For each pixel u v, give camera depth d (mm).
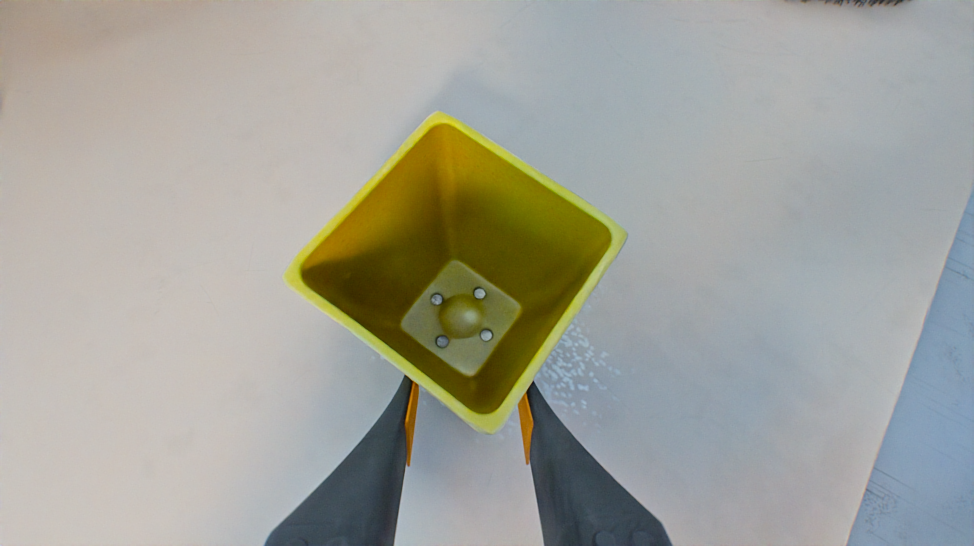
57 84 276
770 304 250
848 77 309
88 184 254
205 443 213
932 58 318
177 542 199
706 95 297
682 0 325
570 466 115
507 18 311
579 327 240
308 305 237
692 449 222
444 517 207
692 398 231
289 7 305
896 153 289
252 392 221
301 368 226
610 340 239
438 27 306
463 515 208
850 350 243
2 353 222
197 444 212
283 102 279
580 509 102
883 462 290
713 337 242
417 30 304
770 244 263
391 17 307
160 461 209
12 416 212
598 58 303
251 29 297
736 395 232
